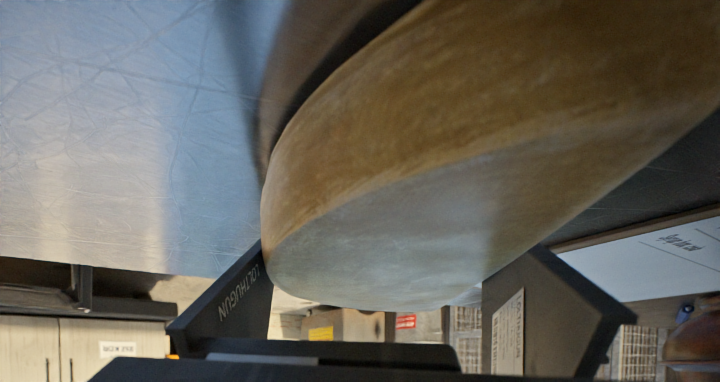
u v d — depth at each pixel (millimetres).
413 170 54
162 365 63
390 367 61
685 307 341
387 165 56
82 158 95
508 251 82
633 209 128
